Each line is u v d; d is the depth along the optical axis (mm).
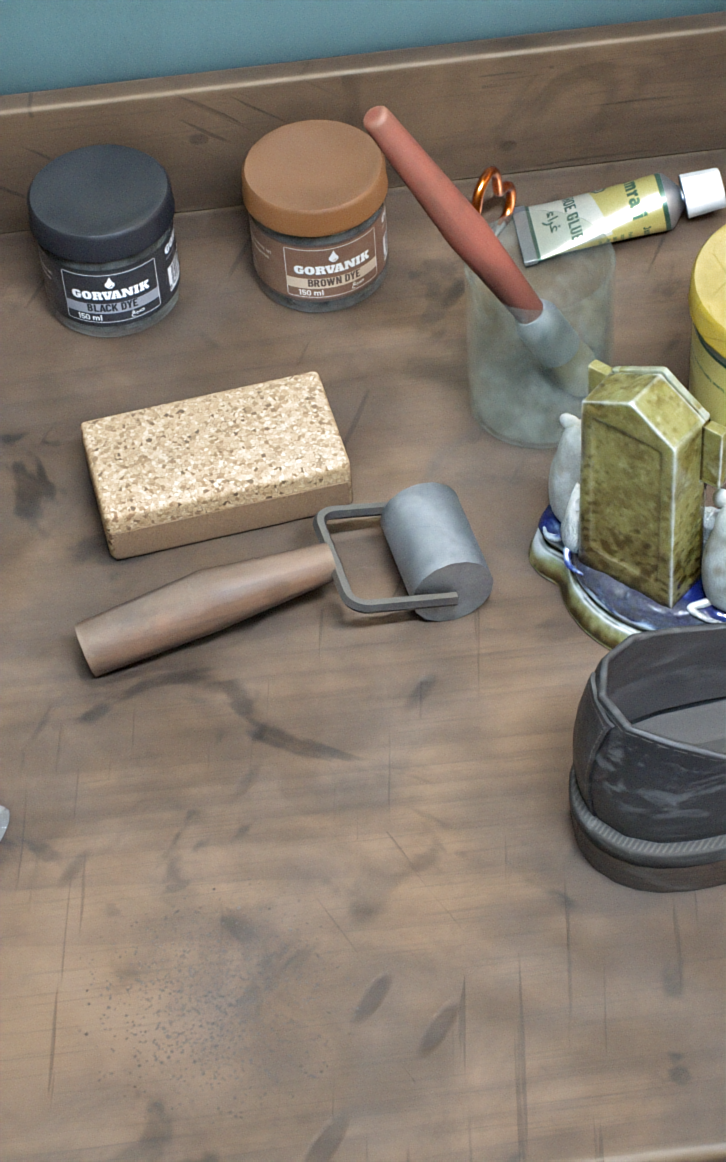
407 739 1152
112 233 1272
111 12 1306
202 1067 1055
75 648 1196
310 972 1080
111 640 1166
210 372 1302
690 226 1347
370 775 1141
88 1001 1078
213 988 1078
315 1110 1039
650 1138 1022
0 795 1146
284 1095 1044
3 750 1162
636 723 1111
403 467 1254
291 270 1304
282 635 1193
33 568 1228
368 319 1319
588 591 1173
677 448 1084
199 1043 1062
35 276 1354
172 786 1144
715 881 1090
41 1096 1051
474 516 1231
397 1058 1052
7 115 1321
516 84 1338
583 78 1340
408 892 1101
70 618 1208
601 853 1088
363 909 1097
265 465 1220
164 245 1299
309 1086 1046
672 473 1093
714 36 1329
